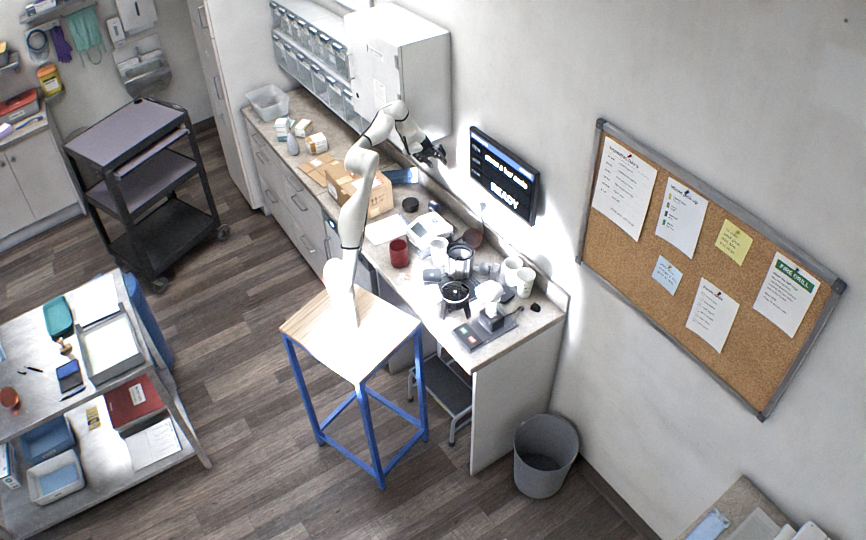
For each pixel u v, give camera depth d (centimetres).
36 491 257.1
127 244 396.4
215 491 286.6
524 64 204.6
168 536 267.5
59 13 397.8
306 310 249.9
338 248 313.8
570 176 210.2
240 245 420.7
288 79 388.4
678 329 191.4
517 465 271.3
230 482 290.6
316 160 328.9
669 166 165.8
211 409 322.7
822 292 136.4
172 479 290.6
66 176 426.5
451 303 241.0
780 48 121.2
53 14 395.1
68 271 407.4
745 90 135.1
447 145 274.9
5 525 243.8
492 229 270.3
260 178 414.4
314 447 305.9
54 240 434.5
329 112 368.4
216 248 419.3
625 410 239.3
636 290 202.5
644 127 170.5
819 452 155.7
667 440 221.8
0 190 395.6
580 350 250.9
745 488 185.2
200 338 359.9
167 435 286.6
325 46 304.0
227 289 389.7
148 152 337.4
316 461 300.0
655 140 169.0
